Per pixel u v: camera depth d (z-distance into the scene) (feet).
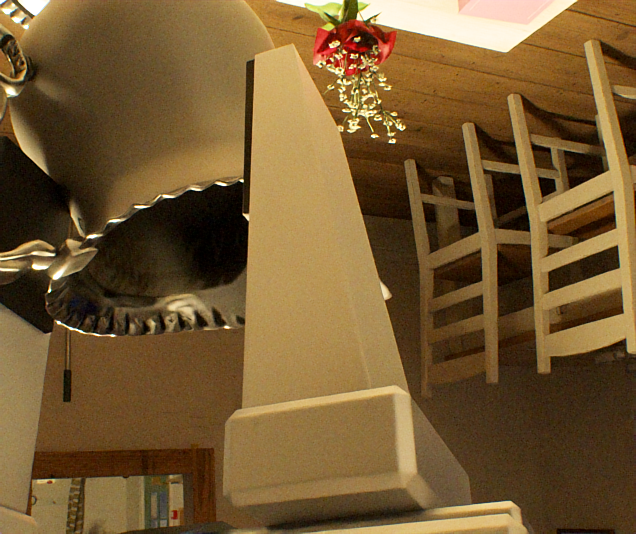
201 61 0.527
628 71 8.314
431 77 8.226
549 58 7.978
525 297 12.836
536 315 8.041
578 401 11.724
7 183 0.507
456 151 10.056
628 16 7.330
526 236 9.161
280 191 0.398
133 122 0.511
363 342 0.343
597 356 9.518
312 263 0.368
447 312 10.417
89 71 0.521
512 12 2.666
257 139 0.423
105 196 0.510
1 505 0.457
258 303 0.369
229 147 0.508
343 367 0.335
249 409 0.331
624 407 10.995
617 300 8.035
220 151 0.504
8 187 0.507
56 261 0.458
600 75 7.560
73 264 0.463
